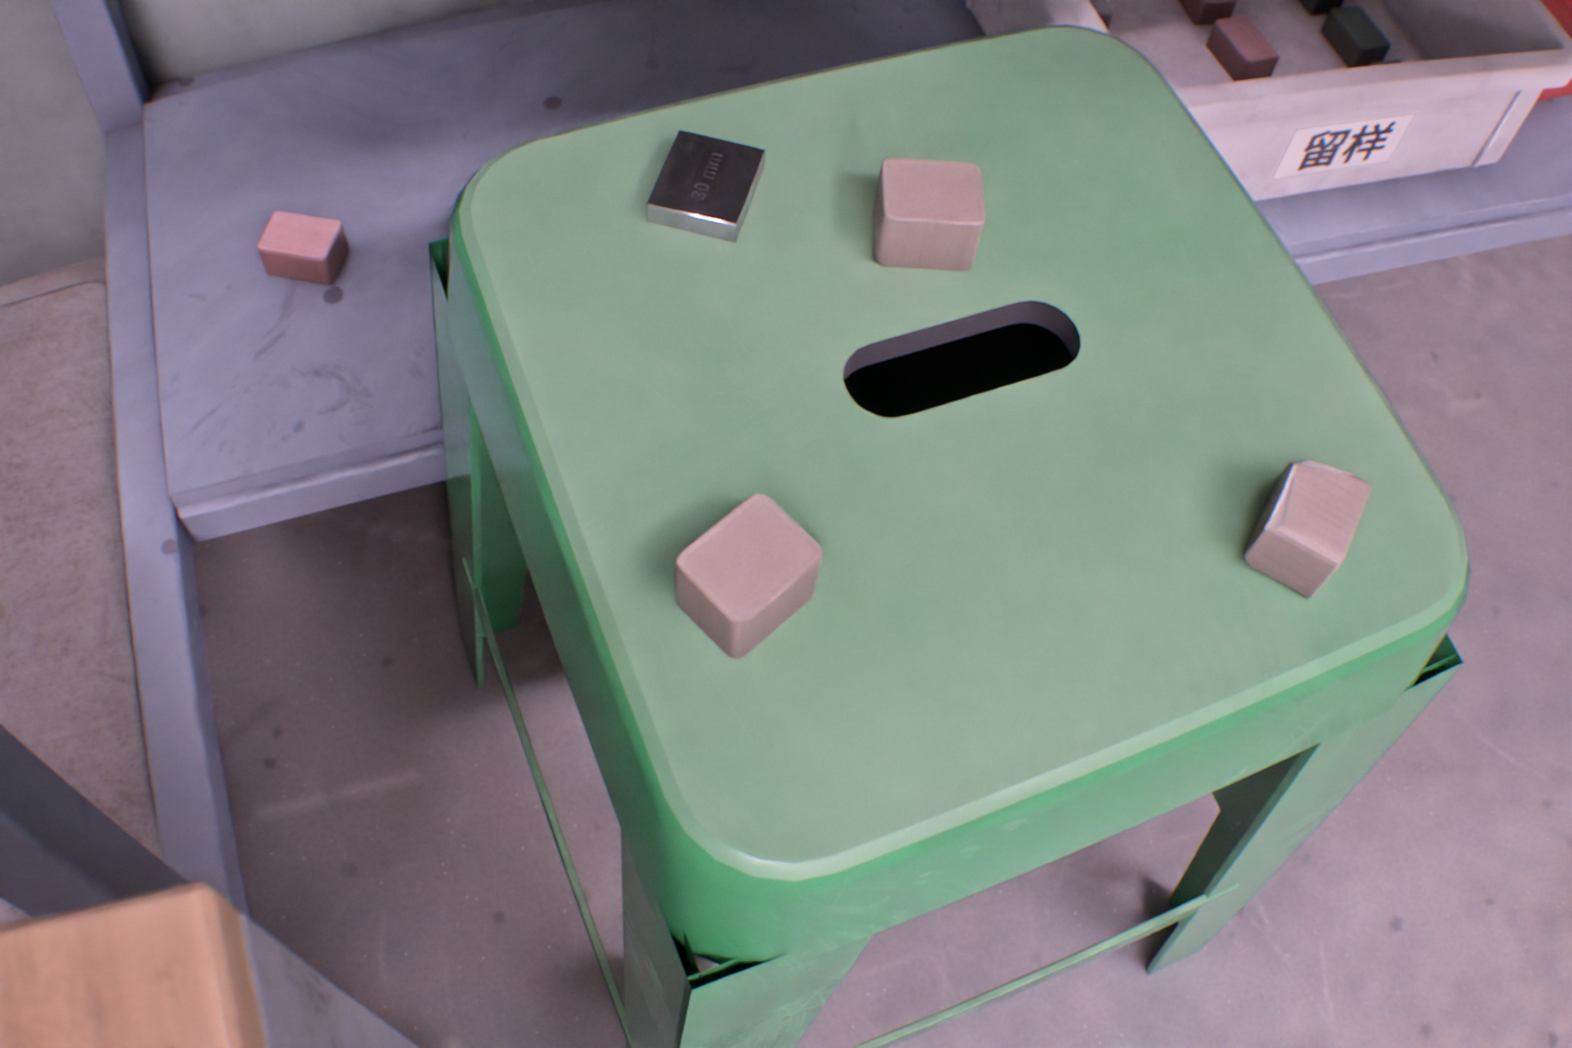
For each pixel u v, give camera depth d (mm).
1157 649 386
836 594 387
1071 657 383
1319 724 423
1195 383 431
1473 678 892
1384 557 406
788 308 432
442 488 903
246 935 196
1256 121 739
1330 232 839
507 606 828
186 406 718
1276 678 385
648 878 393
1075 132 479
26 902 421
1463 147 849
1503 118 826
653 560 388
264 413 720
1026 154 471
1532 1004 785
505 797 810
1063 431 418
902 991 773
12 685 701
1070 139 477
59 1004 172
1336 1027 775
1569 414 1009
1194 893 760
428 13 892
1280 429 425
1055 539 400
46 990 173
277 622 850
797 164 461
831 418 414
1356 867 824
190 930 179
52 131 854
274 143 810
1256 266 456
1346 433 427
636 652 375
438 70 847
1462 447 983
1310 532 377
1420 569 405
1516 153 897
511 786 813
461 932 770
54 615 723
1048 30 504
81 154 883
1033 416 420
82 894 429
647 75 855
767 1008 440
